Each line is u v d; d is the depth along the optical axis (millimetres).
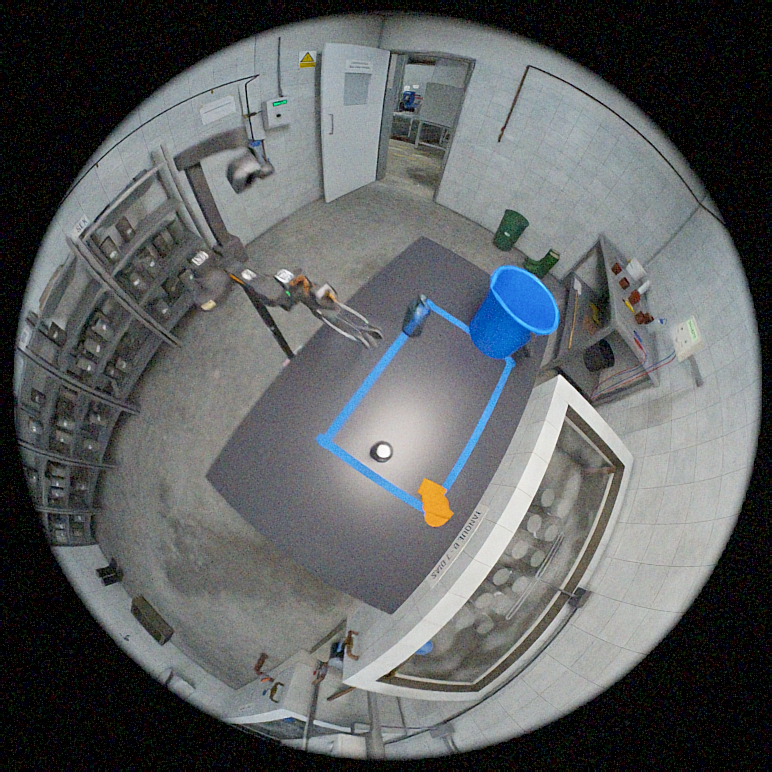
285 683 426
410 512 649
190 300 1323
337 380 755
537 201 1563
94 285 497
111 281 556
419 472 691
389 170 2612
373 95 1059
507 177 1538
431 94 1784
